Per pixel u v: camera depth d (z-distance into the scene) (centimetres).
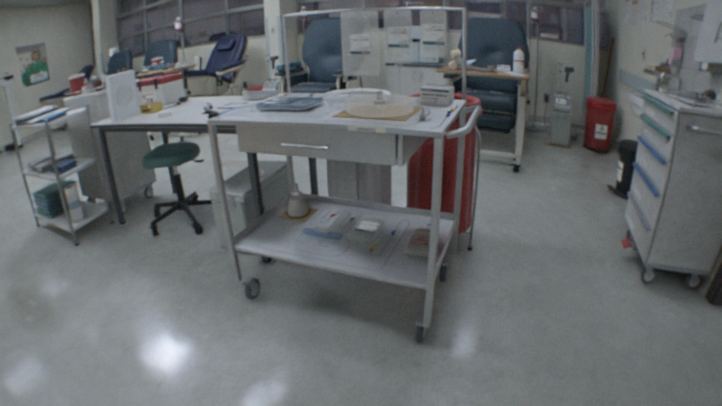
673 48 191.1
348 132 124.0
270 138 136.2
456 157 185.5
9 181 382.0
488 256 204.8
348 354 147.5
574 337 142.9
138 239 235.2
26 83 606.6
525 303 167.3
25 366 126.5
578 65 423.2
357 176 205.0
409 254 154.9
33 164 227.4
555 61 434.6
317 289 186.4
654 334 133.3
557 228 227.4
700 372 110.0
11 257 211.7
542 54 438.2
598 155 358.8
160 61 441.0
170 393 126.8
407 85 483.2
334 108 145.9
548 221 236.3
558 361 132.7
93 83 233.0
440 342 150.5
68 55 691.1
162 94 243.4
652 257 157.4
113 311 168.6
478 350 144.5
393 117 127.5
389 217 184.3
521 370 131.9
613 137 387.9
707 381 106.1
